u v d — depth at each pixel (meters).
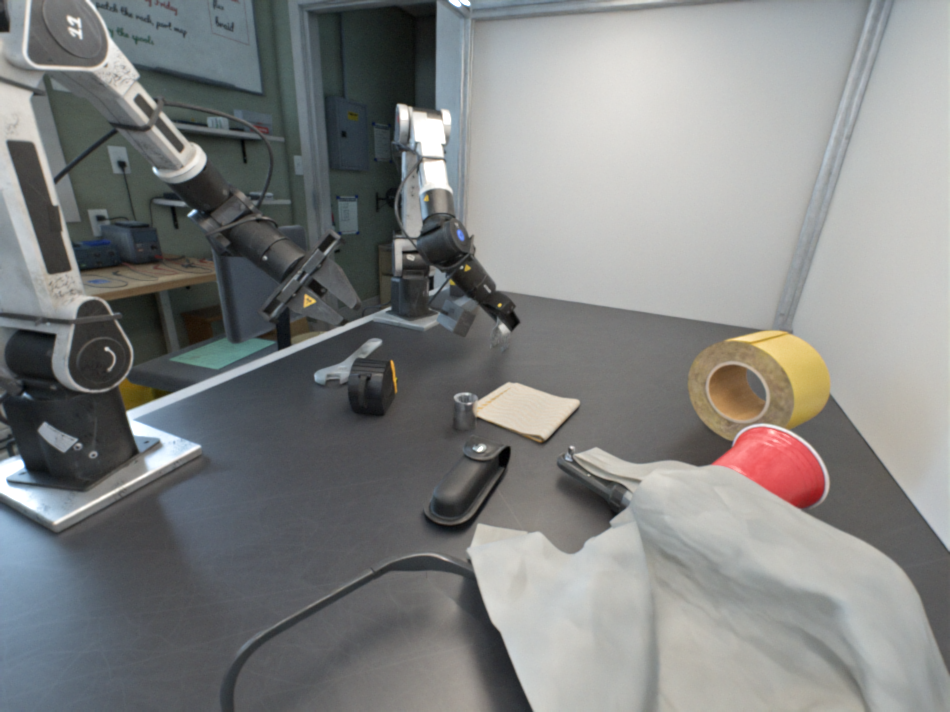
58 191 1.795
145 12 1.957
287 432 0.555
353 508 0.435
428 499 0.438
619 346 0.924
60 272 0.388
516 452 0.541
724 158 1.017
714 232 1.071
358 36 3.148
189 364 1.594
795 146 0.960
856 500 0.489
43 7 0.337
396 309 1.011
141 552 0.373
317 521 0.416
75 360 0.390
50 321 0.382
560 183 1.175
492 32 1.126
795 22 0.899
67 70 0.369
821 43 0.893
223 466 0.485
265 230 0.576
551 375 0.765
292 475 0.477
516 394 0.679
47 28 0.342
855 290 0.738
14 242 0.361
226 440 0.531
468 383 0.717
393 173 3.815
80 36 0.363
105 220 1.945
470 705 0.278
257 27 2.450
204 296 2.462
